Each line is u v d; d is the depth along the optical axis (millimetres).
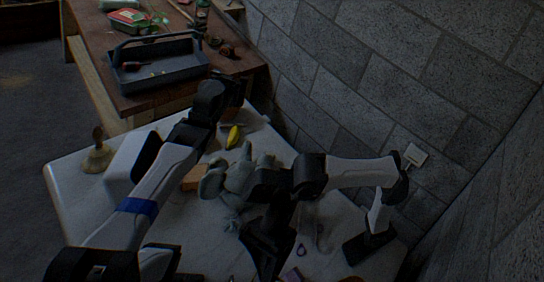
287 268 581
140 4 1154
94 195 511
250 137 886
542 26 761
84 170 536
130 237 275
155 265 368
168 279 410
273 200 452
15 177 845
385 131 1015
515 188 505
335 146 1136
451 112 897
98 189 524
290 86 1215
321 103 1140
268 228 424
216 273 506
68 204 472
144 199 317
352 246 695
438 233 826
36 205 816
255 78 1334
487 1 820
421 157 946
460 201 833
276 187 434
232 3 1279
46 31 1415
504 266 355
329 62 1094
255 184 413
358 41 1024
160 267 385
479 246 480
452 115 896
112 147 618
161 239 510
